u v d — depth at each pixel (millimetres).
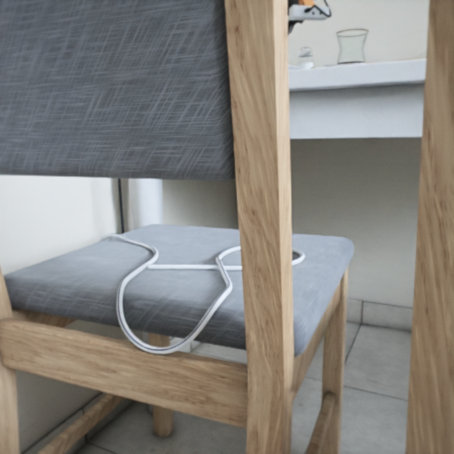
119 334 1051
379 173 1412
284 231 352
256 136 322
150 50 332
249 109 317
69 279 551
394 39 1316
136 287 517
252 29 297
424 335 232
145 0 321
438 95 193
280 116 319
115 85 354
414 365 241
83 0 340
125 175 384
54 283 542
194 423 1015
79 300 515
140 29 330
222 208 1499
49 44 366
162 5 317
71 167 401
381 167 1406
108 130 371
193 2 308
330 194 1496
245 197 341
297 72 709
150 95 345
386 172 1402
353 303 1525
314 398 1101
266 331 376
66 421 904
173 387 449
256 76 307
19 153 420
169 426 974
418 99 676
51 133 396
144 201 928
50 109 388
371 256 1477
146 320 480
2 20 376
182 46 322
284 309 369
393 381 1169
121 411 1064
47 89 382
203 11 307
